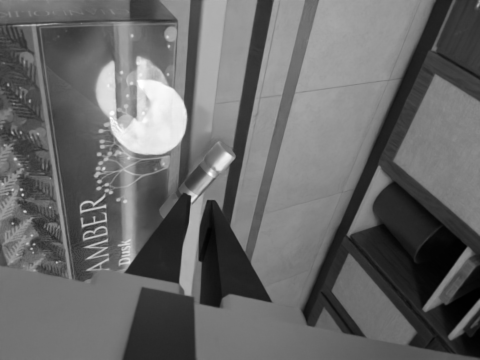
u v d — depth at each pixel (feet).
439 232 6.540
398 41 5.144
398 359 0.276
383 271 6.453
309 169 5.937
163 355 0.200
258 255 6.754
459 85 4.720
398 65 5.429
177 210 0.539
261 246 6.626
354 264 6.951
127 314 0.242
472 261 5.255
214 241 0.486
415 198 5.646
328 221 7.145
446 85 4.883
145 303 0.247
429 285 6.366
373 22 4.749
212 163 0.739
